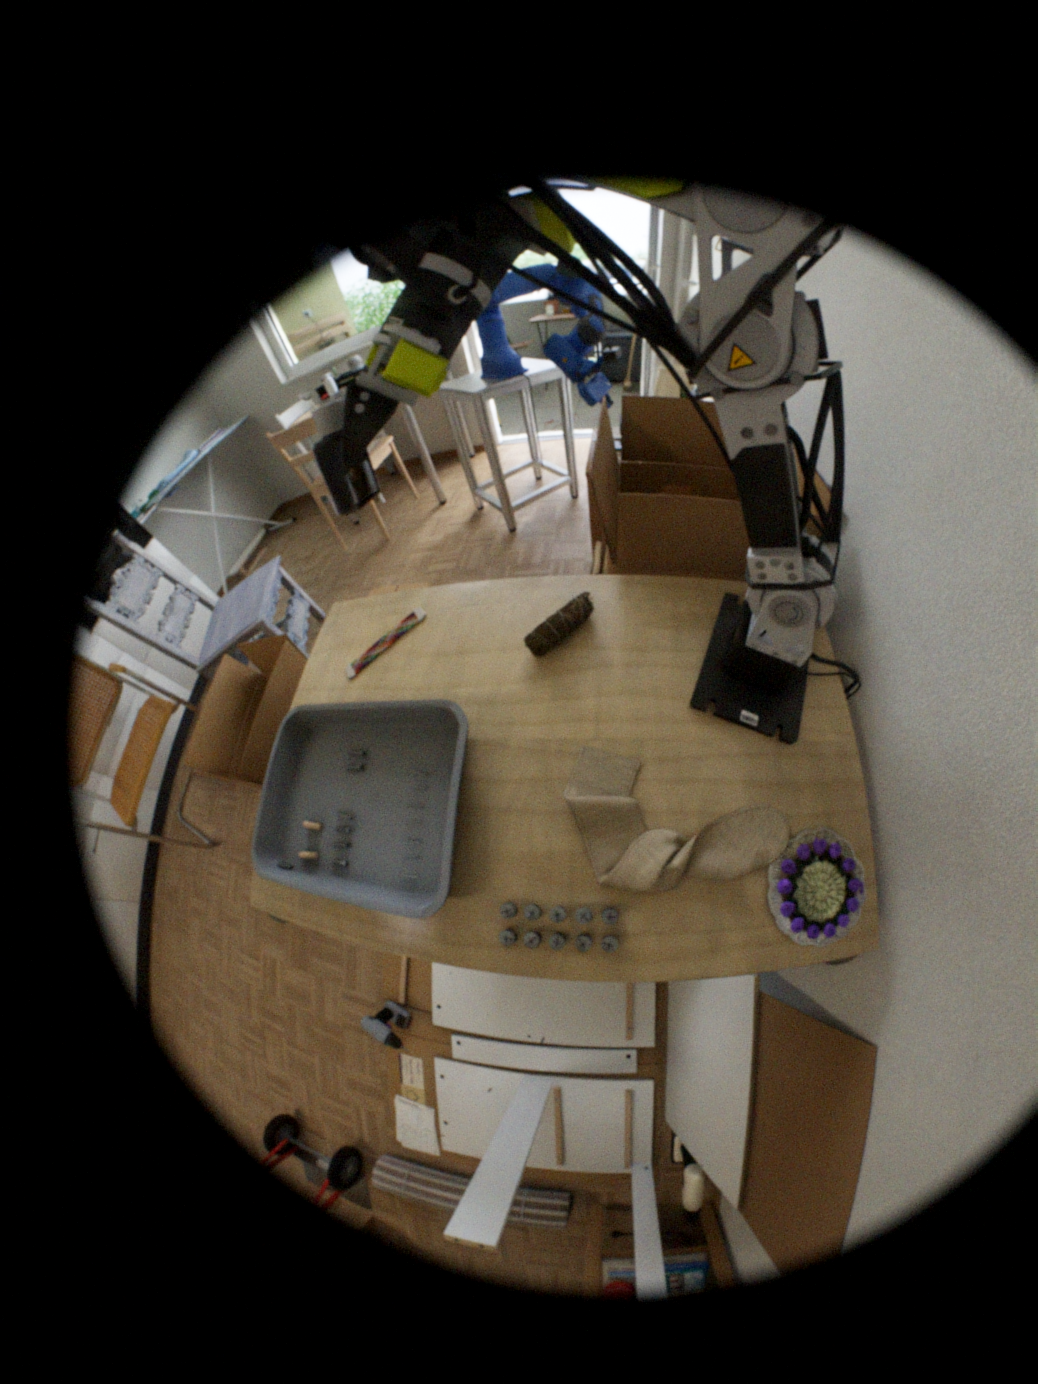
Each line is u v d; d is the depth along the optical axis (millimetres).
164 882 826
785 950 284
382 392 120
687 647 402
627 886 300
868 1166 192
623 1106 699
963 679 236
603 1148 638
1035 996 118
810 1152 282
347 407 115
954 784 248
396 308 95
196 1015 627
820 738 362
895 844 327
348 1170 457
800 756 355
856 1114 250
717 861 310
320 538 1631
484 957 281
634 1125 672
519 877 310
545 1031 787
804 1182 260
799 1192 256
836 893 298
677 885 300
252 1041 651
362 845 311
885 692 356
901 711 328
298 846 305
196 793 1007
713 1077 568
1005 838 183
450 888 303
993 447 144
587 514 1559
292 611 1080
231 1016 671
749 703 366
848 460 351
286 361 925
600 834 322
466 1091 695
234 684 761
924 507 247
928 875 268
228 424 1056
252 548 1533
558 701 376
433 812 327
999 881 182
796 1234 208
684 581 442
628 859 311
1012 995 138
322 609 1378
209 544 1296
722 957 284
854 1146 226
